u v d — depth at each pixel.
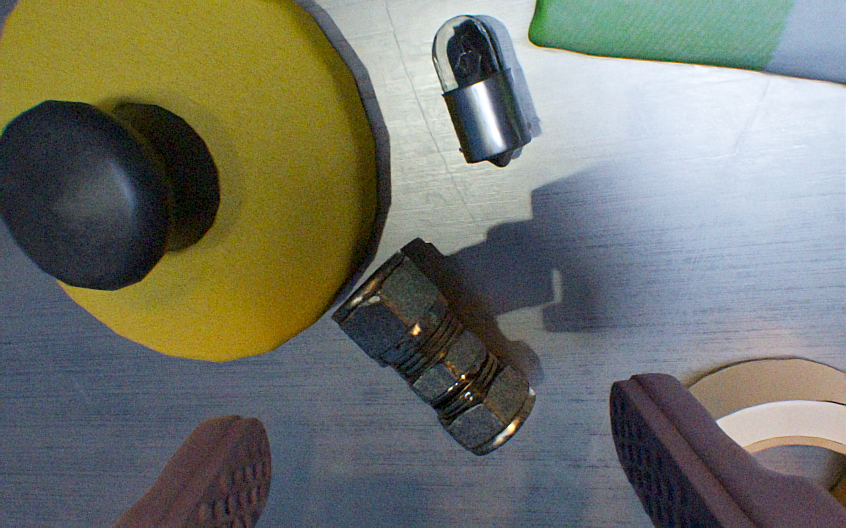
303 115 0.127
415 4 0.131
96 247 0.114
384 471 0.178
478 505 0.174
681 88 0.124
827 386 0.125
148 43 0.129
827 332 0.134
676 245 0.135
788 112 0.121
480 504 0.174
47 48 0.136
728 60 0.109
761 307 0.135
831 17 0.100
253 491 0.099
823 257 0.129
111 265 0.116
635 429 0.090
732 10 0.102
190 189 0.130
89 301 0.159
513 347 0.154
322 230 0.135
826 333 0.134
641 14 0.106
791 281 0.132
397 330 0.133
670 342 0.143
